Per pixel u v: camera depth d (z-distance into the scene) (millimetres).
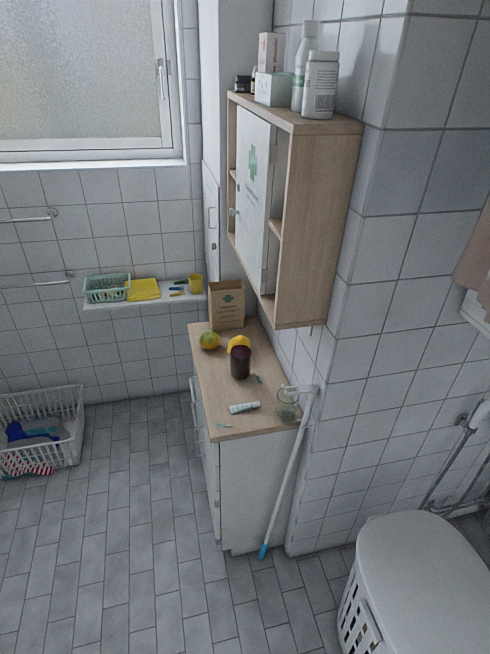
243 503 1414
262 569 1629
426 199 754
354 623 1349
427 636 967
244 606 1518
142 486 1917
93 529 1742
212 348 1447
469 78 635
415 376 1092
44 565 1618
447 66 616
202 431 1641
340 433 1177
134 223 1746
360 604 1087
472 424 1228
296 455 1234
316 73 674
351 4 698
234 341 1410
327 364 996
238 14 1061
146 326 2094
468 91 648
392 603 1024
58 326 1970
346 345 950
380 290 868
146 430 2194
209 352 1459
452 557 1120
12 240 1668
